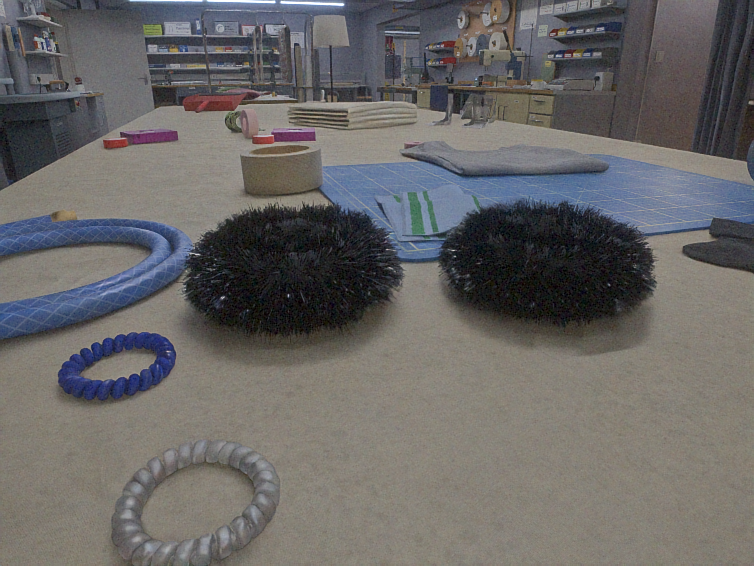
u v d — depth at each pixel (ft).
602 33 12.605
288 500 0.548
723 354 0.837
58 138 13.676
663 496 0.549
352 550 0.489
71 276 1.170
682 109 14.019
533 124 13.549
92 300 0.938
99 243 1.411
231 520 0.521
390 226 1.523
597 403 0.713
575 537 0.501
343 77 34.404
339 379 0.773
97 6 25.273
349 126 4.463
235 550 0.486
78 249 1.361
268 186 1.958
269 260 0.861
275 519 0.523
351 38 33.593
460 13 19.930
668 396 0.726
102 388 0.702
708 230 1.545
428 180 2.212
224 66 31.737
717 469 0.585
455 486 0.569
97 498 0.543
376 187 2.066
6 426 0.653
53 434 0.641
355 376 0.781
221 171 2.496
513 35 17.121
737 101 9.715
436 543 0.497
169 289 1.098
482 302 1.012
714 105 10.139
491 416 0.688
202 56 31.105
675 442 0.633
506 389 0.748
